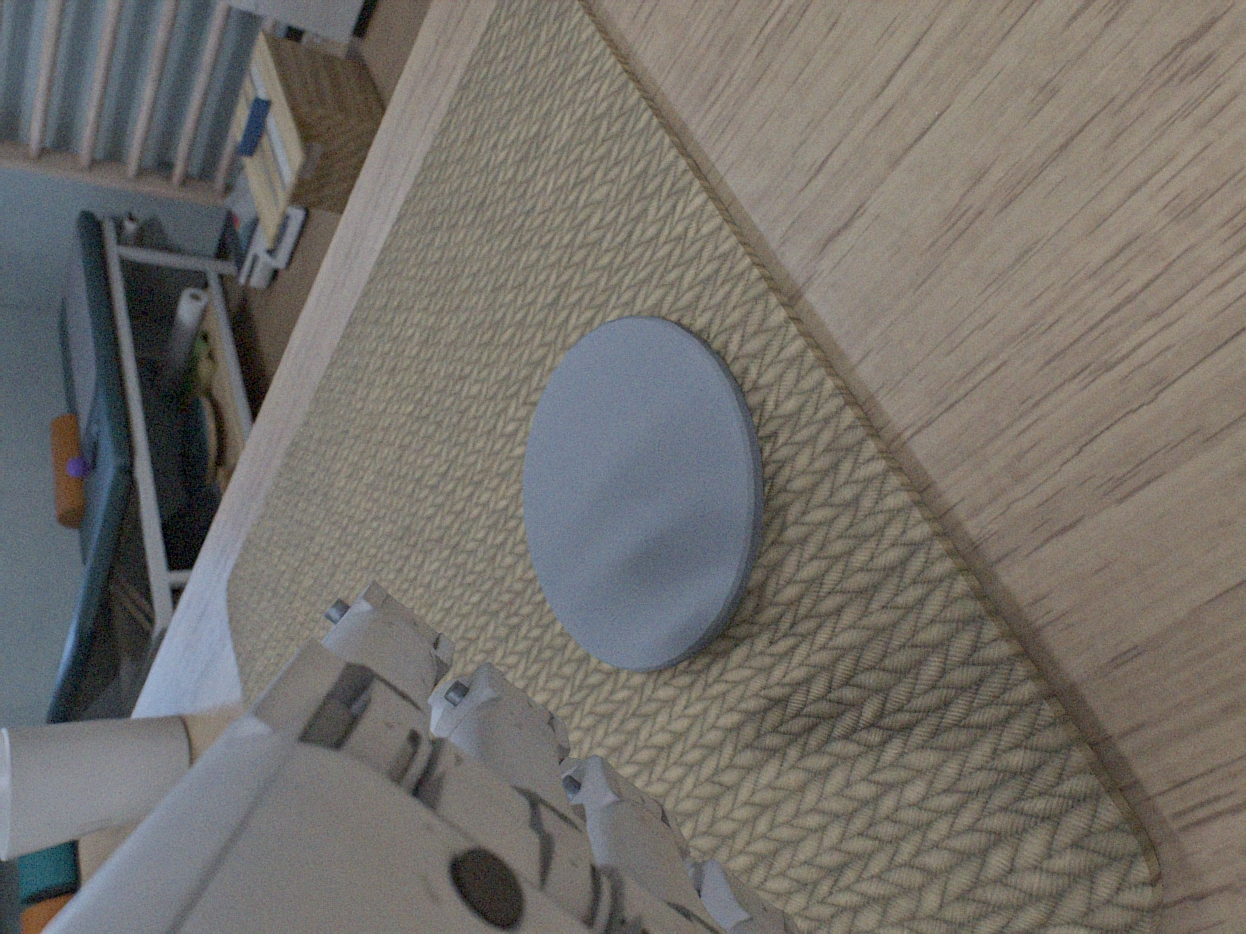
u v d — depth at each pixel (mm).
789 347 189
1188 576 135
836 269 186
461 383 297
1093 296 146
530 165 268
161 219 3494
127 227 3355
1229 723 130
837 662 178
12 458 3151
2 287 3459
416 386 322
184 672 574
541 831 80
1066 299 150
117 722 550
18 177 3142
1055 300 151
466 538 292
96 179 3115
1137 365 141
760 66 204
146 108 3025
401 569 328
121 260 3454
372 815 55
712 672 205
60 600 2930
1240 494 130
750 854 194
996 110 160
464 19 311
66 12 2789
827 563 180
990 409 159
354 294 379
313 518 396
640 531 217
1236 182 131
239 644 473
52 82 2853
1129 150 143
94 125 3002
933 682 162
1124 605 141
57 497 2984
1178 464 136
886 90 178
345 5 2585
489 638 280
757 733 194
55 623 2877
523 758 96
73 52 2889
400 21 2529
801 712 185
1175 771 135
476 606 286
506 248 277
